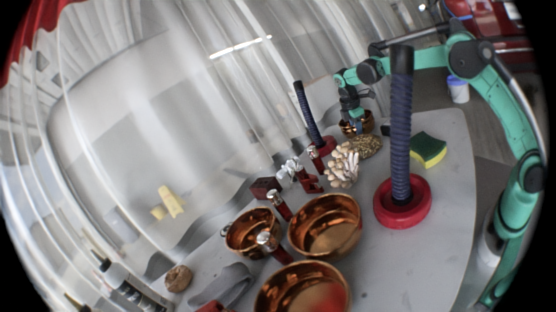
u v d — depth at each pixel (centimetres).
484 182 18.2
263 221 39.4
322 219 30.8
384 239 19.4
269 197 33.2
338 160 33.4
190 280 29.1
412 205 19.4
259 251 27.3
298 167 40.2
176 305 22.3
